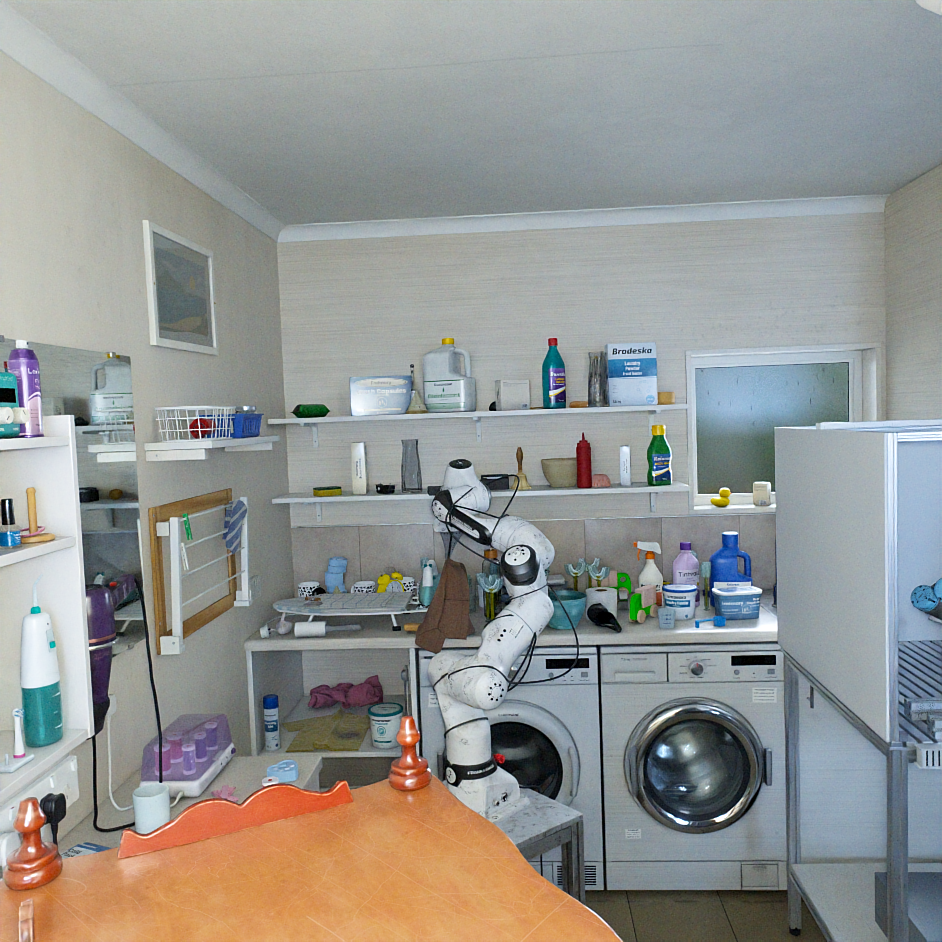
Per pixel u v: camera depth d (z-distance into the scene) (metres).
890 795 1.861
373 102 2.109
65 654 1.476
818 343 3.329
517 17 1.686
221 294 2.782
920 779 2.767
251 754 2.930
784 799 2.833
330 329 3.445
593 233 3.357
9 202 1.640
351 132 2.323
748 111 2.271
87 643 1.483
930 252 2.926
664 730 2.812
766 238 3.317
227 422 2.325
